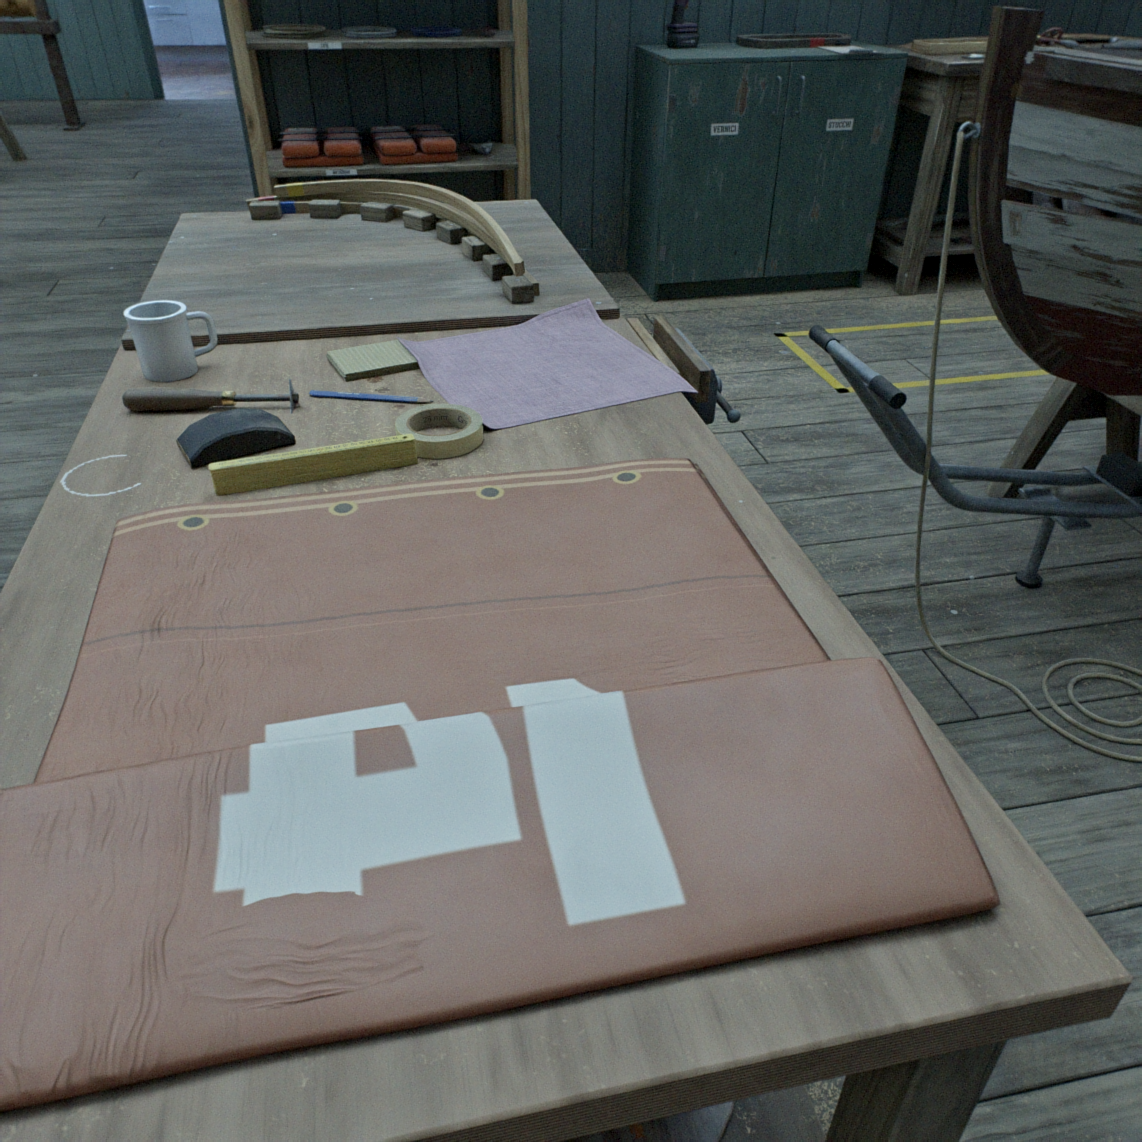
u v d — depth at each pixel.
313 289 1.619
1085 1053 1.319
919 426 2.967
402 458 1.124
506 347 1.450
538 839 0.630
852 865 0.612
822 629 0.872
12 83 7.903
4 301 3.854
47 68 7.896
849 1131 0.825
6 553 2.330
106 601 0.884
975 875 0.619
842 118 3.667
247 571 0.927
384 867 0.611
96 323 3.661
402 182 1.974
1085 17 4.118
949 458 2.788
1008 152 1.622
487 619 0.867
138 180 5.664
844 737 0.680
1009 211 1.638
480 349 1.442
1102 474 2.168
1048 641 2.074
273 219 1.996
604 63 3.798
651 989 0.576
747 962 0.591
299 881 0.600
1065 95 1.526
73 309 3.788
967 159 4.354
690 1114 1.051
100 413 1.244
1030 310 1.809
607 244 4.206
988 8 4.007
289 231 1.920
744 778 0.663
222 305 1.546
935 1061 0.684
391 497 1.043
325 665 0.811
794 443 2.864
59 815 0.621
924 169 3.760
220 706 0.767
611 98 3.875
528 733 0.687
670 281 3.882
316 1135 0.507
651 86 3.648
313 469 1.091
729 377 3.283
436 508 1.024
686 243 3.807
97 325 3.643
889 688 0.710
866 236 3.960
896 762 0.663
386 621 0.863
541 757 0.676
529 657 0.822
